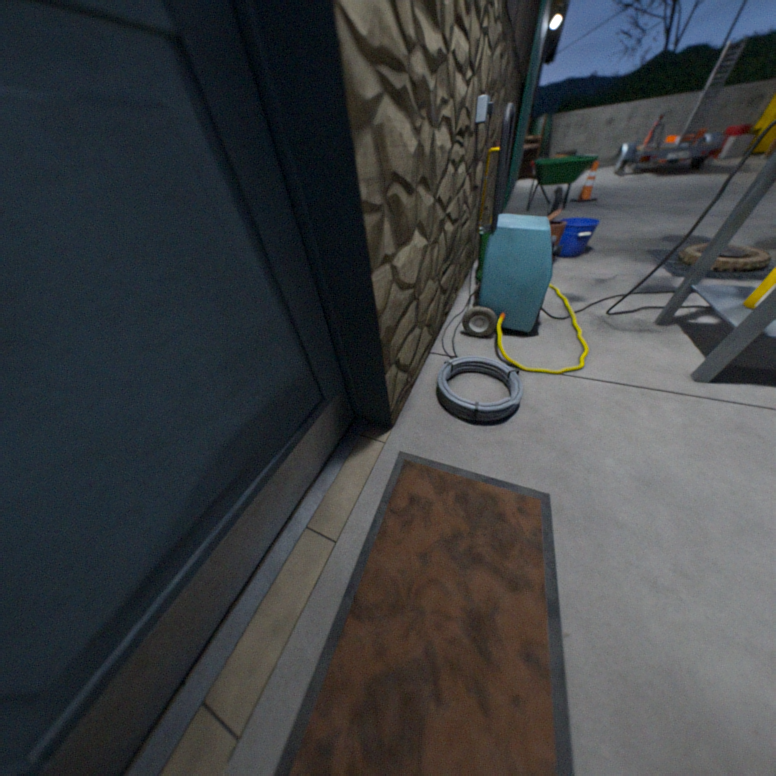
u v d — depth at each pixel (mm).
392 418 895
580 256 2058
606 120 6742
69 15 241
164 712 475
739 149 5798
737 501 644
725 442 764
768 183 858
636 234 2346
